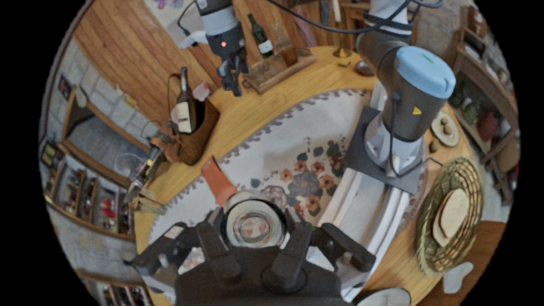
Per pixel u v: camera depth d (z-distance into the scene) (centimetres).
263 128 45.9
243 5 82.6
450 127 20.0
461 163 14.2
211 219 10.1
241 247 7.2
